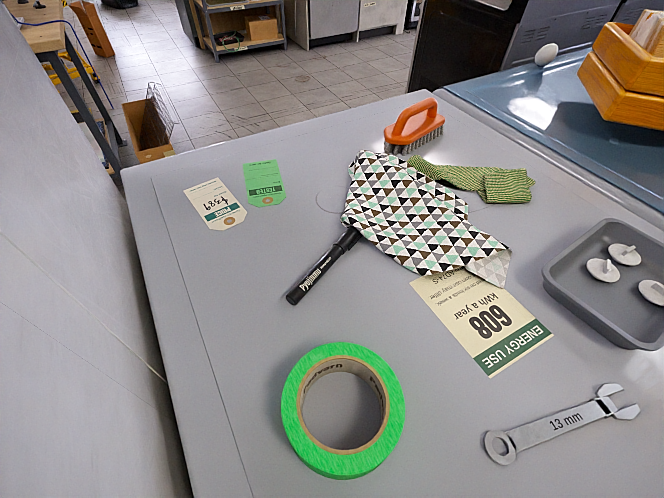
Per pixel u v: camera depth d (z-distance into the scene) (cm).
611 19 173.5
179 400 32.0
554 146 61.0
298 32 365.0
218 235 46.1
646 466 28.6
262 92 294.6
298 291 38.2
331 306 38.8
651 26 62.8
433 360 34.6
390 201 48.8
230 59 344.5
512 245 45.3
